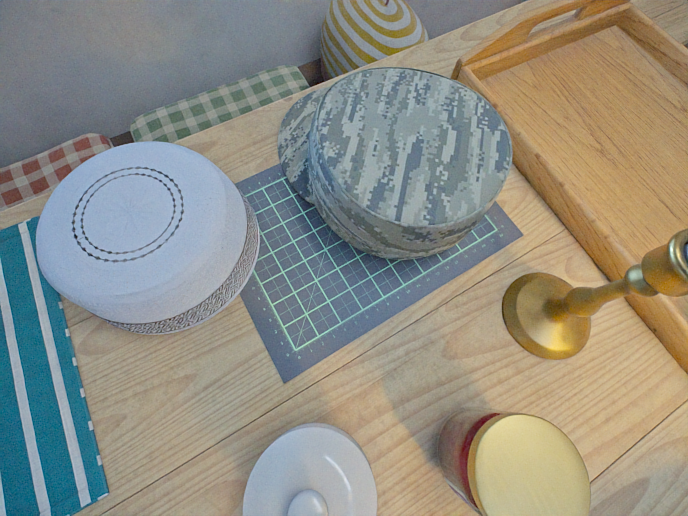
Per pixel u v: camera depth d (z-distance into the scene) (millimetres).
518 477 213
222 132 417
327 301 345
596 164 413
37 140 723
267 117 429
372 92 332
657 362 338
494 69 450
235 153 407
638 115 445
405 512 285
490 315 349
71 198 290
